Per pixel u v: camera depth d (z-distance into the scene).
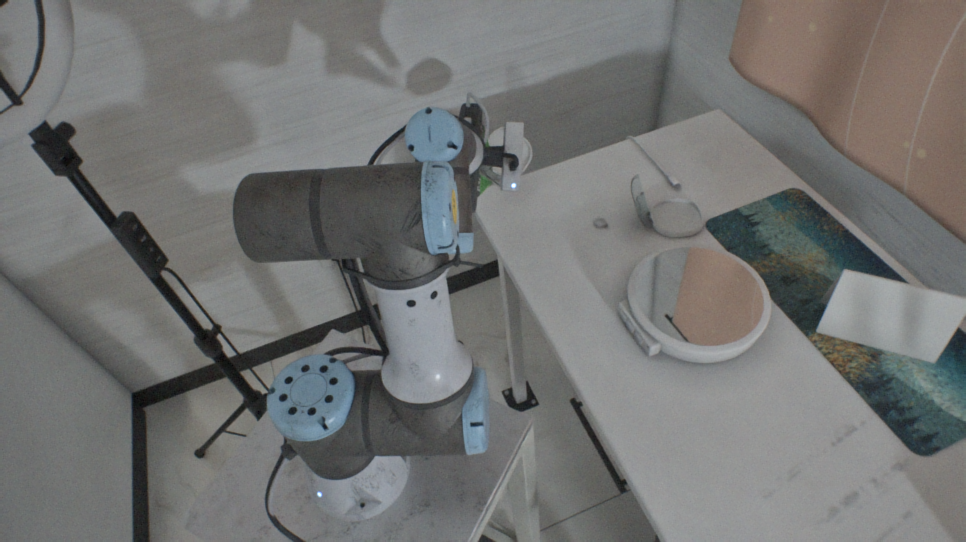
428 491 0.729
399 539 0.696
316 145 1.363
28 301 1.343
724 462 0.751
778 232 0.981
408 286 0.490
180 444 1.663
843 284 0.800
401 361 0.552
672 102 1.620
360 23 1.206
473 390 0.593
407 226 0.456
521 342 1.428
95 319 1.467
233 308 1.614
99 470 1.381
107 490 1.384
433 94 1.385
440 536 0.694
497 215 1.070
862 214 1.143
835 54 1.002
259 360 1.796
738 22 1.186
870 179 1.098
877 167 0.987
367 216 0.455
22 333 1.279
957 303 0.751
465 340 1.801
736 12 1.274
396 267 0.478
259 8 1.114
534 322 1.820
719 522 0.706
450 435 0.587
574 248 1.003
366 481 0.679
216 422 1.698
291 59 1.204
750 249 0.964
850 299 0.807
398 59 1.292
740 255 0.958
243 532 0.717
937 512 0.689
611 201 1.066
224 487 0.756
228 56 1.153
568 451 1.550
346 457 0.633
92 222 1.286
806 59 1.067
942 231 0.995
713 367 0.838
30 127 0.710
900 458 0.733
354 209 0.455
